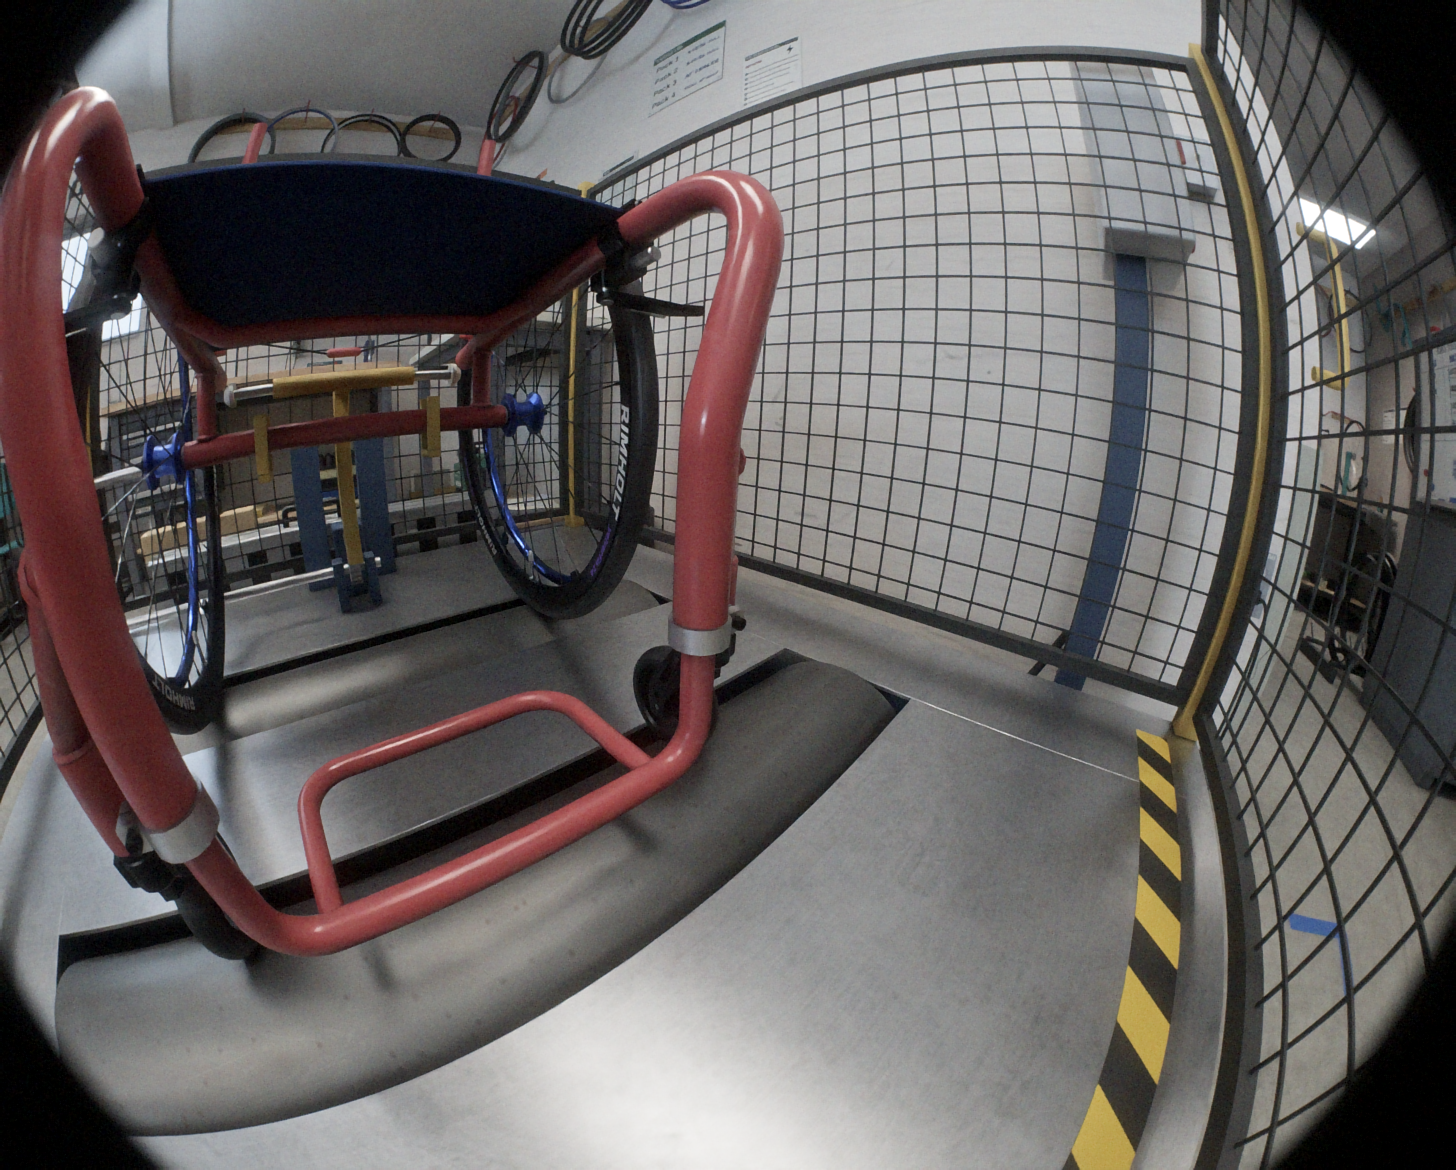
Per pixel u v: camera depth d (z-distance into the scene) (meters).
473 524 1.047
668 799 0.353
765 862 0.304
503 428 0.603
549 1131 0.105
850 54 0.662
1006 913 0.236
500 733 0.425
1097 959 0.174
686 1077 0.149
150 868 0.073
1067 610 0.740
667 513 1.468
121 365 0.884
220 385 0.322
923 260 0.772
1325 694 0.676
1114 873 0.240
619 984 0.203
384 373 0.478
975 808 0.344
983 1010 0.168
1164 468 0.559
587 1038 0.166
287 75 0.724
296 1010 0.112
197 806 0.079
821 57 0.710
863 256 0.856
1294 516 0.371
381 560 0.819
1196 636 0.376
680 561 0.245
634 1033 0.173
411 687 0.477
